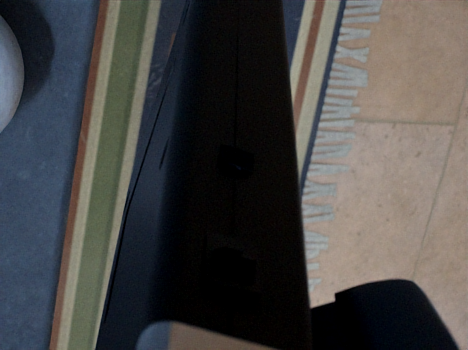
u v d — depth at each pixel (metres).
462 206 1.479
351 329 0.088
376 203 1.415
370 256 1.450
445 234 1.488
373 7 1.283
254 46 0.127
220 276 0.080
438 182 1.442
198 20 0.130
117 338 0.097
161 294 0.078
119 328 0.098
